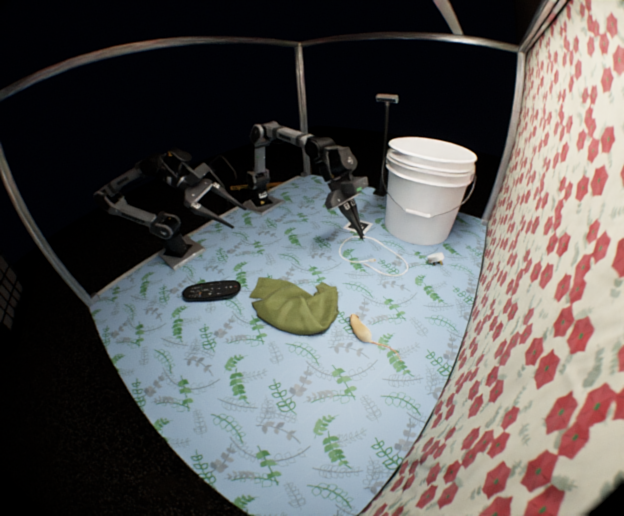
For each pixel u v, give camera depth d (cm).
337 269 75.7
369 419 38.0
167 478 62.0
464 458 14.3
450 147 78.8
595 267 11.6
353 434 35.5
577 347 10.2
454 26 45.8
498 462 9.2
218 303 65.6
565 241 19.5
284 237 91.2
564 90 20.1
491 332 34.5
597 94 10.3
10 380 67.4
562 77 19.7
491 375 23.8
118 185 62.2
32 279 187.3
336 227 95.1
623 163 8.3
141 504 39.5
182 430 34.5
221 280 70.1
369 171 384.9
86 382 101.8
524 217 40.4
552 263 21.7
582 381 7.4
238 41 68.6
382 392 42.9
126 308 62.6
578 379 8.0
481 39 49.8
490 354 28.9
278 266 78.0
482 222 91.4
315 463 30.6
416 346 51.5
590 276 12.0
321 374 47.7
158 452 75.4
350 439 34.7
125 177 60.7
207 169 63.8
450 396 33.8
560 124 23.8
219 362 50.1
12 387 63.2
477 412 20.8
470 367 34.5
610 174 10.7
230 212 110.5
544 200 29.7
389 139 590.1
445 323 55.8
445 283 67.4
